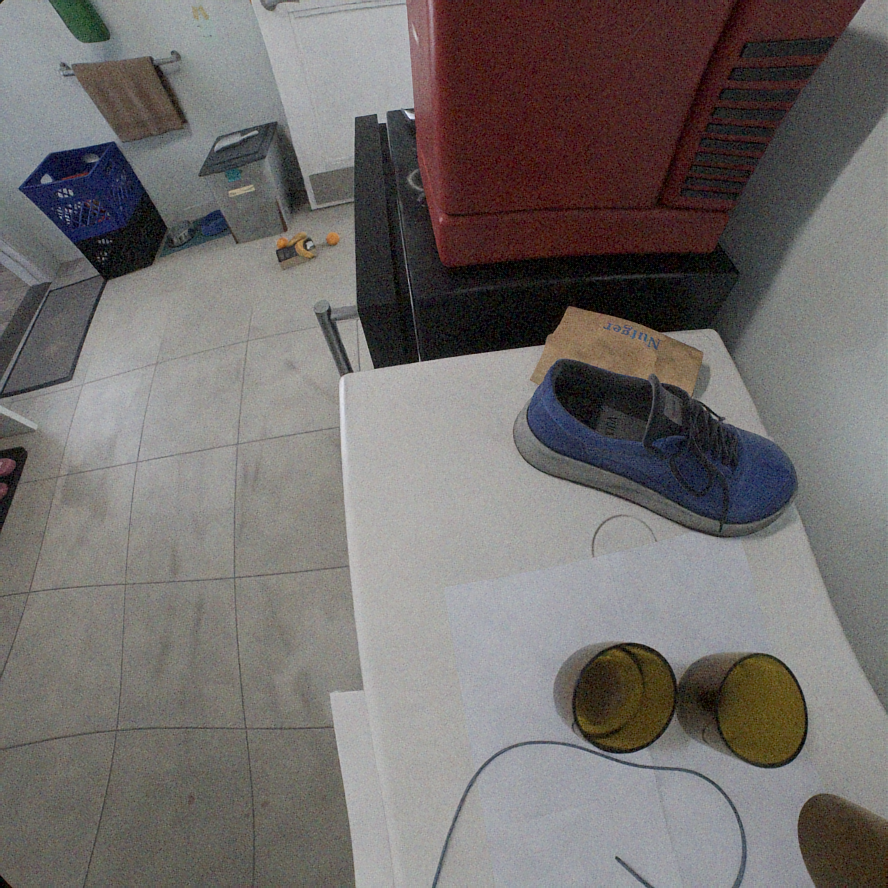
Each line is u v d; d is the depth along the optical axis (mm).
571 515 385
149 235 1804
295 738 967
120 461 1346
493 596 354
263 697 1016
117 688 997
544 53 258
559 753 292
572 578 359
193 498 1283
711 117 310
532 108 302
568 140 333
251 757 935
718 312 623
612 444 330
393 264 514
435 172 367
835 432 418
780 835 253
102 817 857
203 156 1706
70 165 1531
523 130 321
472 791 280
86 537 1211
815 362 435
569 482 399
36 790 884
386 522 385
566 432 341
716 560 358
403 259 518
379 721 308
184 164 1709
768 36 256
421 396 443
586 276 480
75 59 1268
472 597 354
